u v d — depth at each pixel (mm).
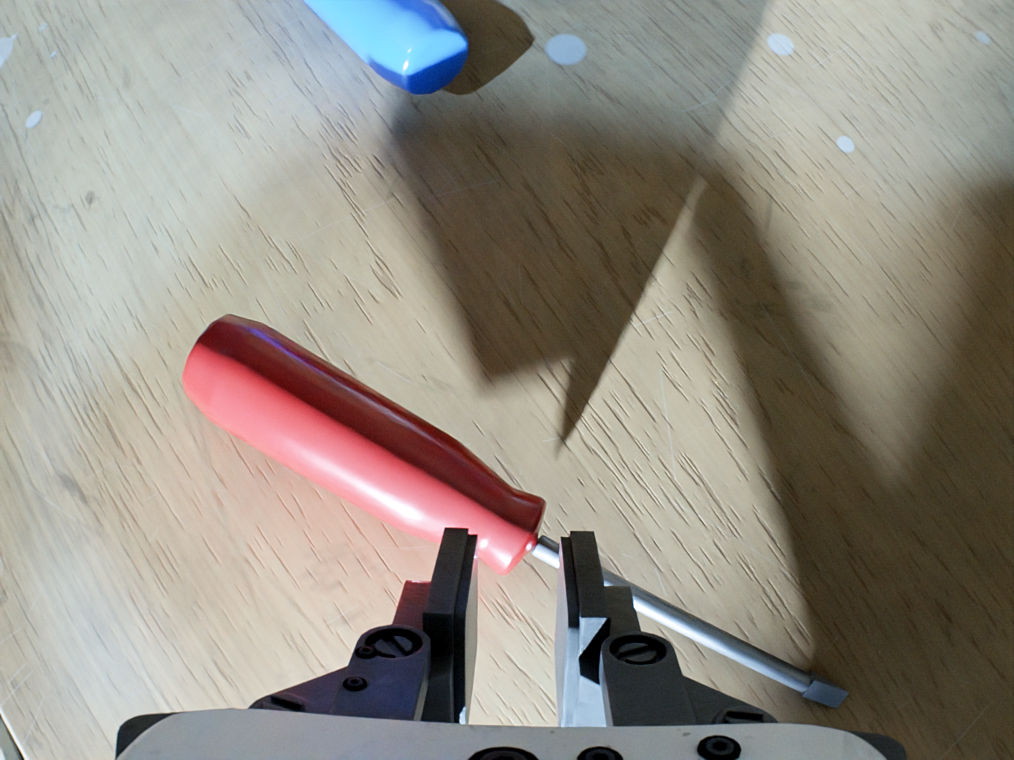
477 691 201
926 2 255
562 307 227
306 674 203
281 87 249
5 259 238
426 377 223
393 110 245
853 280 226
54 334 230
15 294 234
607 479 214
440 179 238
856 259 228
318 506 215
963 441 213
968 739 190
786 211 232
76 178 244
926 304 224
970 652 197
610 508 212
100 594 209
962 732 191
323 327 227
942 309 223
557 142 240
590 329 225
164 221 238
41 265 237
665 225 232
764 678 199
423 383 222
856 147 238
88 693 202
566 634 131
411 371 223
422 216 235
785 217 232
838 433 215
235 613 208
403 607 144
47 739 198
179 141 246
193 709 201
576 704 126
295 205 238
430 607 129
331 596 208
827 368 220
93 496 217
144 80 253
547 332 225
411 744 85
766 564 207
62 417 223
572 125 241
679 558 208
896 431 215
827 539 208
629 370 222
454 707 132
